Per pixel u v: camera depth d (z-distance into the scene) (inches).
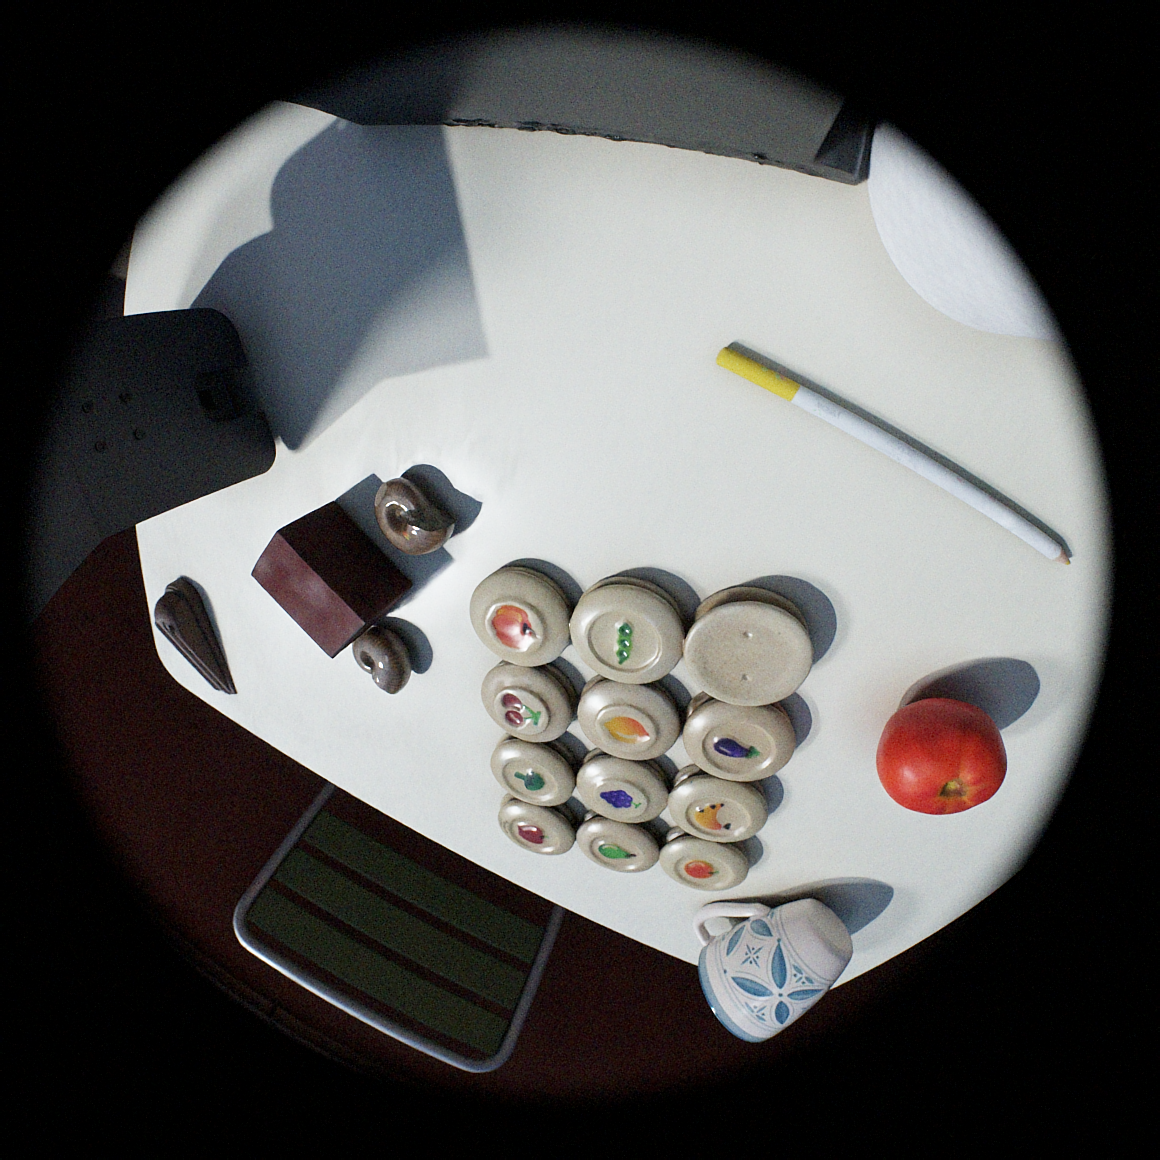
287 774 36.57
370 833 35.57
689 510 9.57
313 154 8.48
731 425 8.66
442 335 9.47
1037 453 7.20
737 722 10.59
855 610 9.43
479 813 16.22
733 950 12.93
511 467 10.29
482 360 9.47
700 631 9.75
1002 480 7.59
